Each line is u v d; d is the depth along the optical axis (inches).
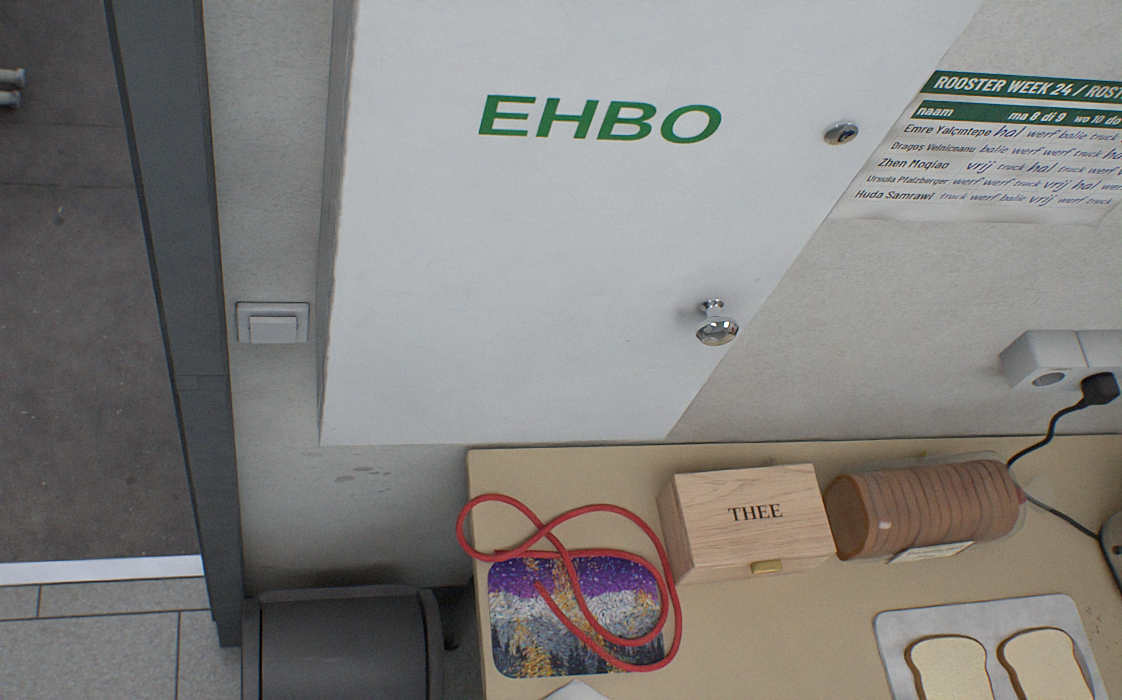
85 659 76.76
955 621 59.15
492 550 56.14
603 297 34.52
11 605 77.36
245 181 37.27
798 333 51.79
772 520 56.36
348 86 25.08
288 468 59.06
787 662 56.65
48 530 80.14
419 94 25.41
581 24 24.02
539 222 30.50
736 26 24.61
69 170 93.70
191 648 78.50
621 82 25.82
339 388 37.98
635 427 43.83
